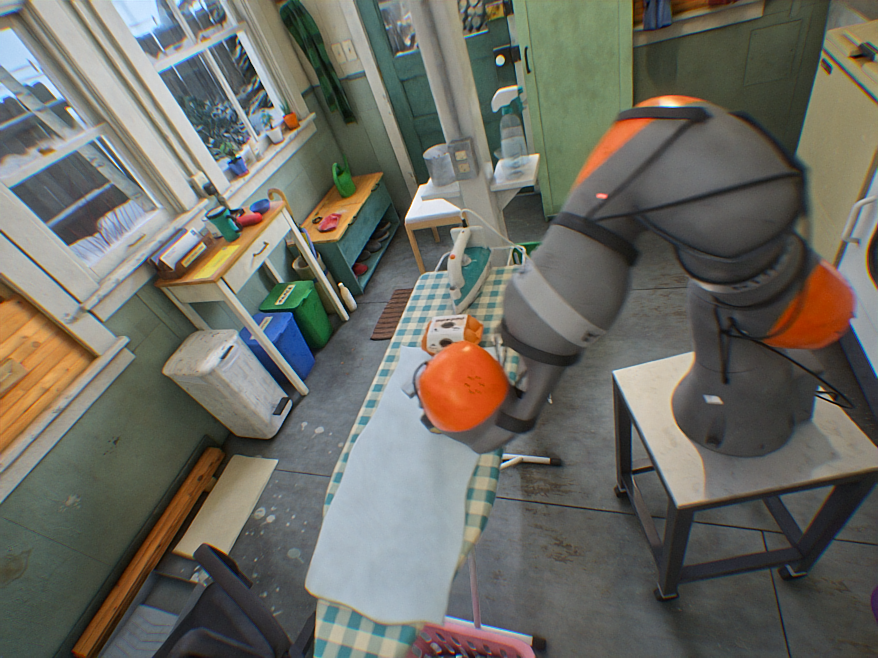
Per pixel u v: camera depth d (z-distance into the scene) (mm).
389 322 2758
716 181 421
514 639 1241
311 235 2896
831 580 1307
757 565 1213
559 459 1784
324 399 2449
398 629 744
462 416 594
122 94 1956
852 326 1687
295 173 3026
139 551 1967
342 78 3113
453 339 1097
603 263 511
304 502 2016
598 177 519
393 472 961
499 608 1499
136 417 2004
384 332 2699
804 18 2299
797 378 888
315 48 2946
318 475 2103
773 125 2673
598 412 1913
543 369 565
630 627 1364
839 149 1727
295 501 2033
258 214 2223
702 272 575
